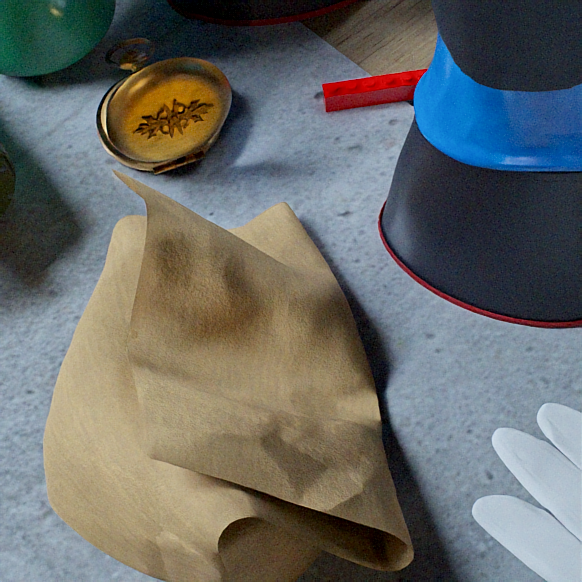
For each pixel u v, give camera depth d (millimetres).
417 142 606
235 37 731
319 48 724
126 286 620
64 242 671
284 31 731
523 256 610
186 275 595
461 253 622
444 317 639
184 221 594
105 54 729
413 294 646
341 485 557
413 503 594
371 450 584
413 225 633
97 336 604
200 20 737
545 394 617
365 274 653
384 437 610
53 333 645
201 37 732
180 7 738
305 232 655
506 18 533
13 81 723
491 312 637
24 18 680
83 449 576
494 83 558
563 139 574
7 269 664
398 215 640
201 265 595
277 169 686
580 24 535
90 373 591
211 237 598
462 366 626
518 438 601
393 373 626
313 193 678
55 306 653
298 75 716
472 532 586
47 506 602
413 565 580
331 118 700
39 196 685
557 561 568
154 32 735
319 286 620
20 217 679
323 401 611
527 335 632
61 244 670
